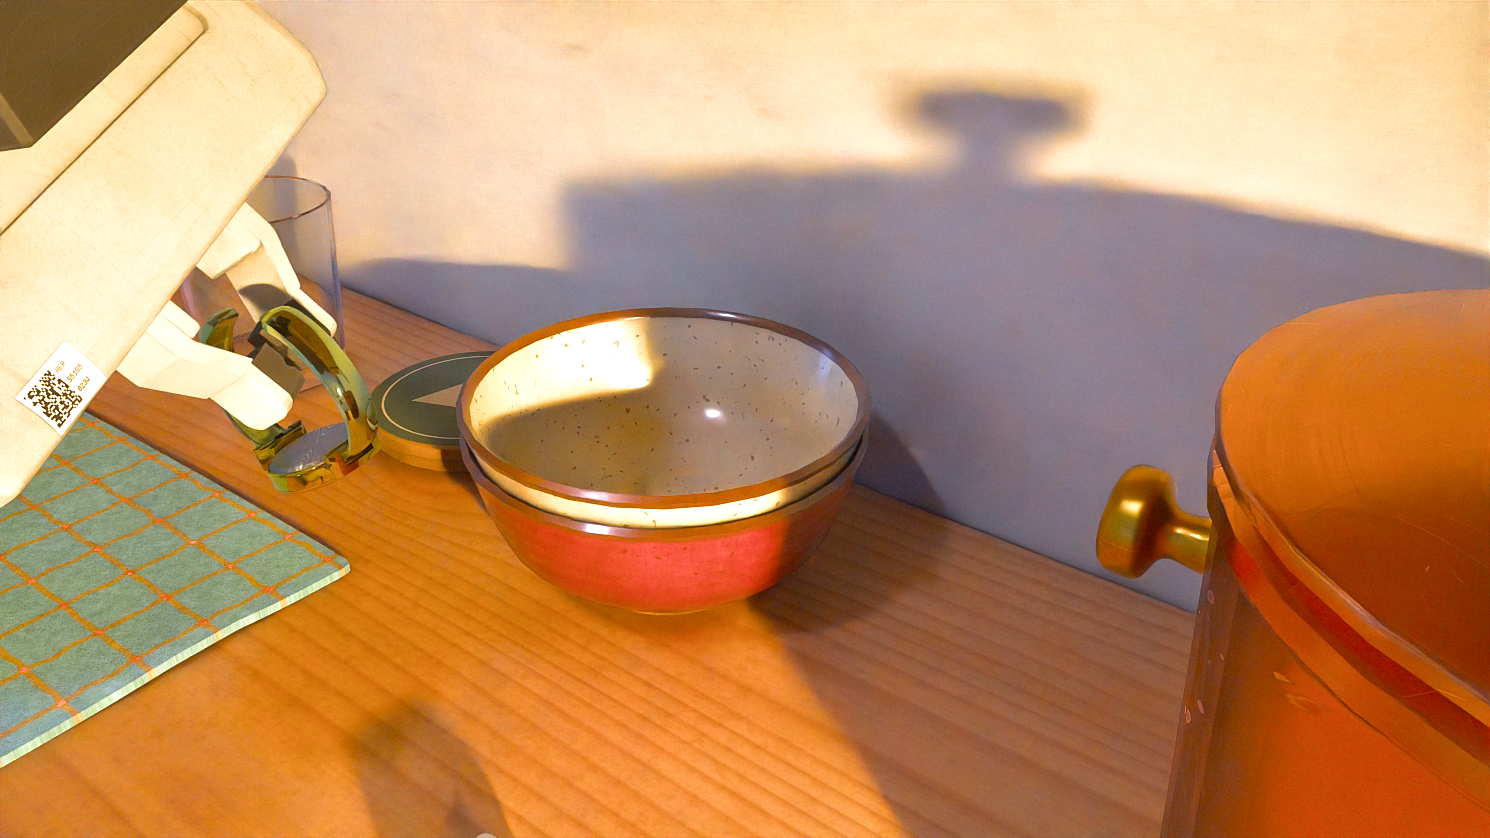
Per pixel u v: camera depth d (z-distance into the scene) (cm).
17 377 26.9
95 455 52.2
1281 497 18.6
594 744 37.7
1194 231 39.2
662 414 49.8
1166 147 38.7
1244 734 20.3
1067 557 47.4
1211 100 37.3
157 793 35.6
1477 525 17.0
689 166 51.4
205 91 34.6
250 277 36.0
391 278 68.2
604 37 51.5
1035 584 45.7
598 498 36.5
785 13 45.5
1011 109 41.5
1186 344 40.9
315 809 35.1
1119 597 45.1
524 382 46.4
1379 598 16.3
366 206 67.0
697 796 35.9
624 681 40.4
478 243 62.2
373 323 66.1
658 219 53.7
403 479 51.6
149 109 32.7
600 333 48.7
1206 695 22.2
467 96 58.3
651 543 37.2
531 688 40.0
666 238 53.9
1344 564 17.0
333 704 39.1
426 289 66.6
